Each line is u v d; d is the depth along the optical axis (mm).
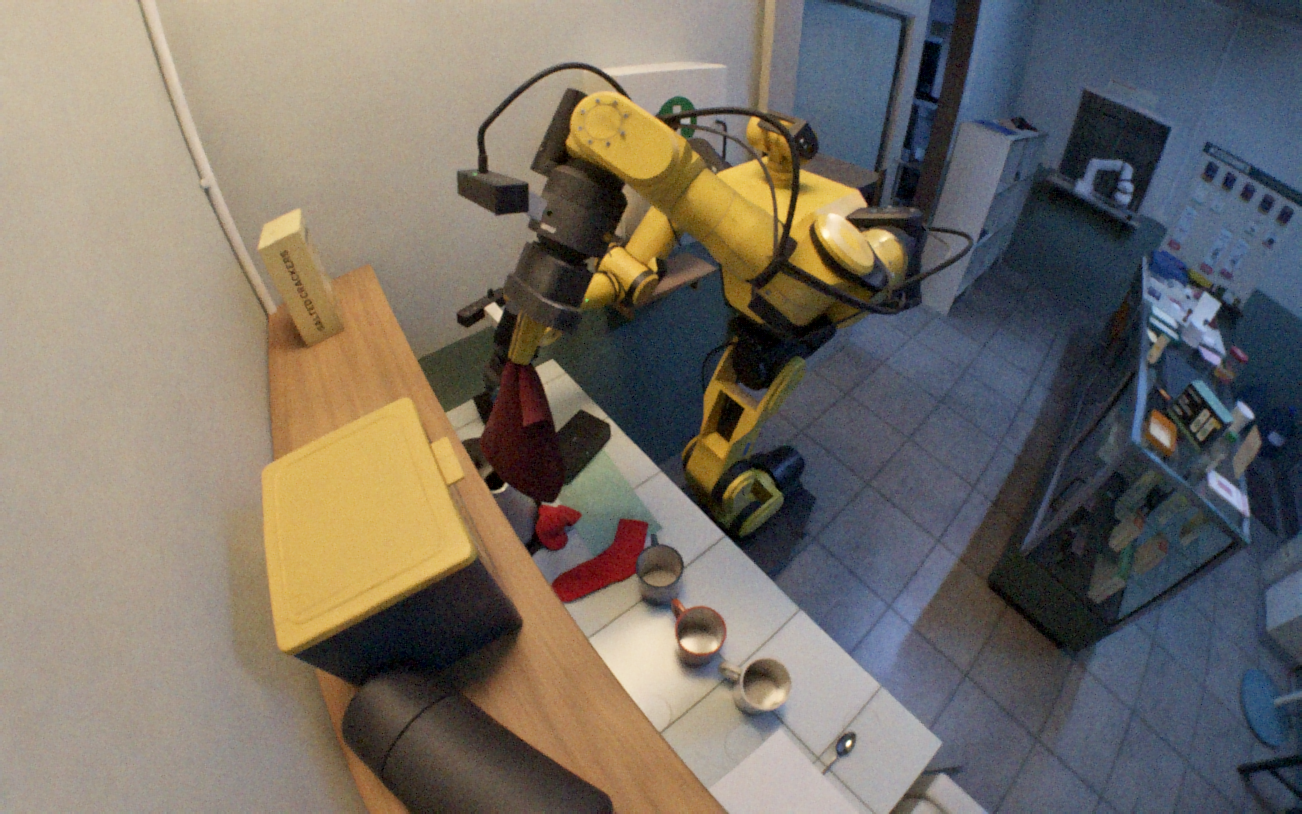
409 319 909
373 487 262
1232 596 1128
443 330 980
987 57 1898
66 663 79
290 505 250
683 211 423
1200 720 830
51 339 130
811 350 1049
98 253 191
